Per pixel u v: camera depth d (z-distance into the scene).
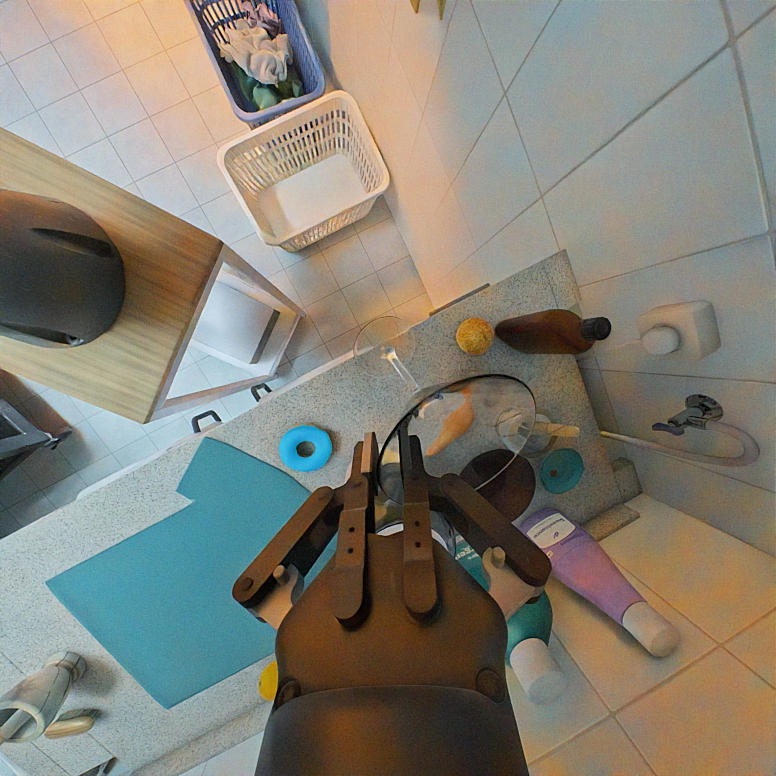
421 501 0.133
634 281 0.468
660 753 0.346
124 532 0.533
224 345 1.118
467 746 0.059
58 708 0.500
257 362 1.230
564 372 0.602
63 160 0.422
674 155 0.344
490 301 0.555
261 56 1.002
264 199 1.264
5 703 0.456
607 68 0.361
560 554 0.531
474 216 0.781
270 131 1.022
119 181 1.181
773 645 0.378
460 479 0.141
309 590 0.109
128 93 1.133
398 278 1.405
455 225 0.892
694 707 0.365
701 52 0.282
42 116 1.106
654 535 0.588
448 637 0.091
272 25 1.078
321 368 0.785
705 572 0.490
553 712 0.426
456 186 0.788
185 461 0.527
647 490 0.673
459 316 0.552
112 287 0.441
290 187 1.270
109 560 0.534
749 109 0.273
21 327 0.388
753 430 0.409
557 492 0.620
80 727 0.553
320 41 1.119
